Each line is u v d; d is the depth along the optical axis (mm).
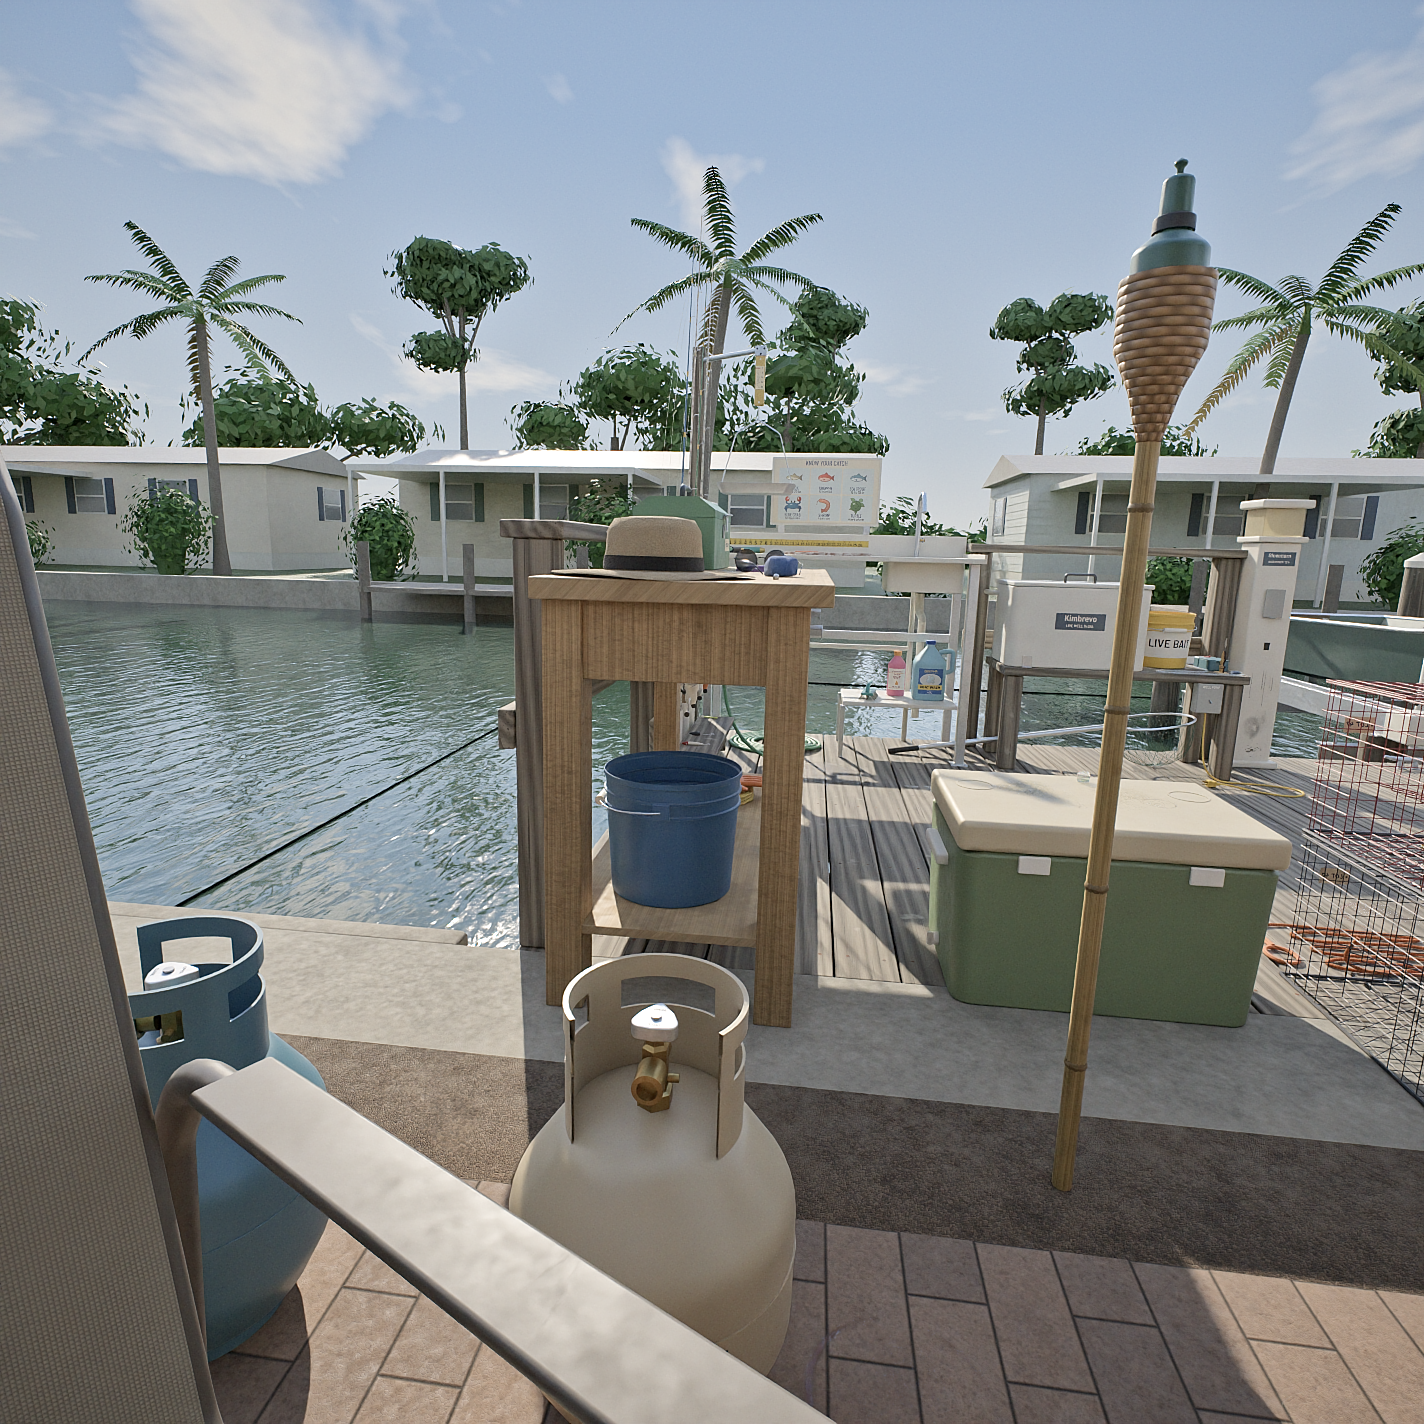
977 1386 950
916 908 2227
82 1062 447
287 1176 372
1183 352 998
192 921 1039
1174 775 3661
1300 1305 1063
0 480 461
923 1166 1288
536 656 1827
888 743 4146
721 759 1937
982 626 3999
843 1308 1043
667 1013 894
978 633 4008
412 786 5202
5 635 448
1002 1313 1042
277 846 4096
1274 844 1602
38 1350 420
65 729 465
